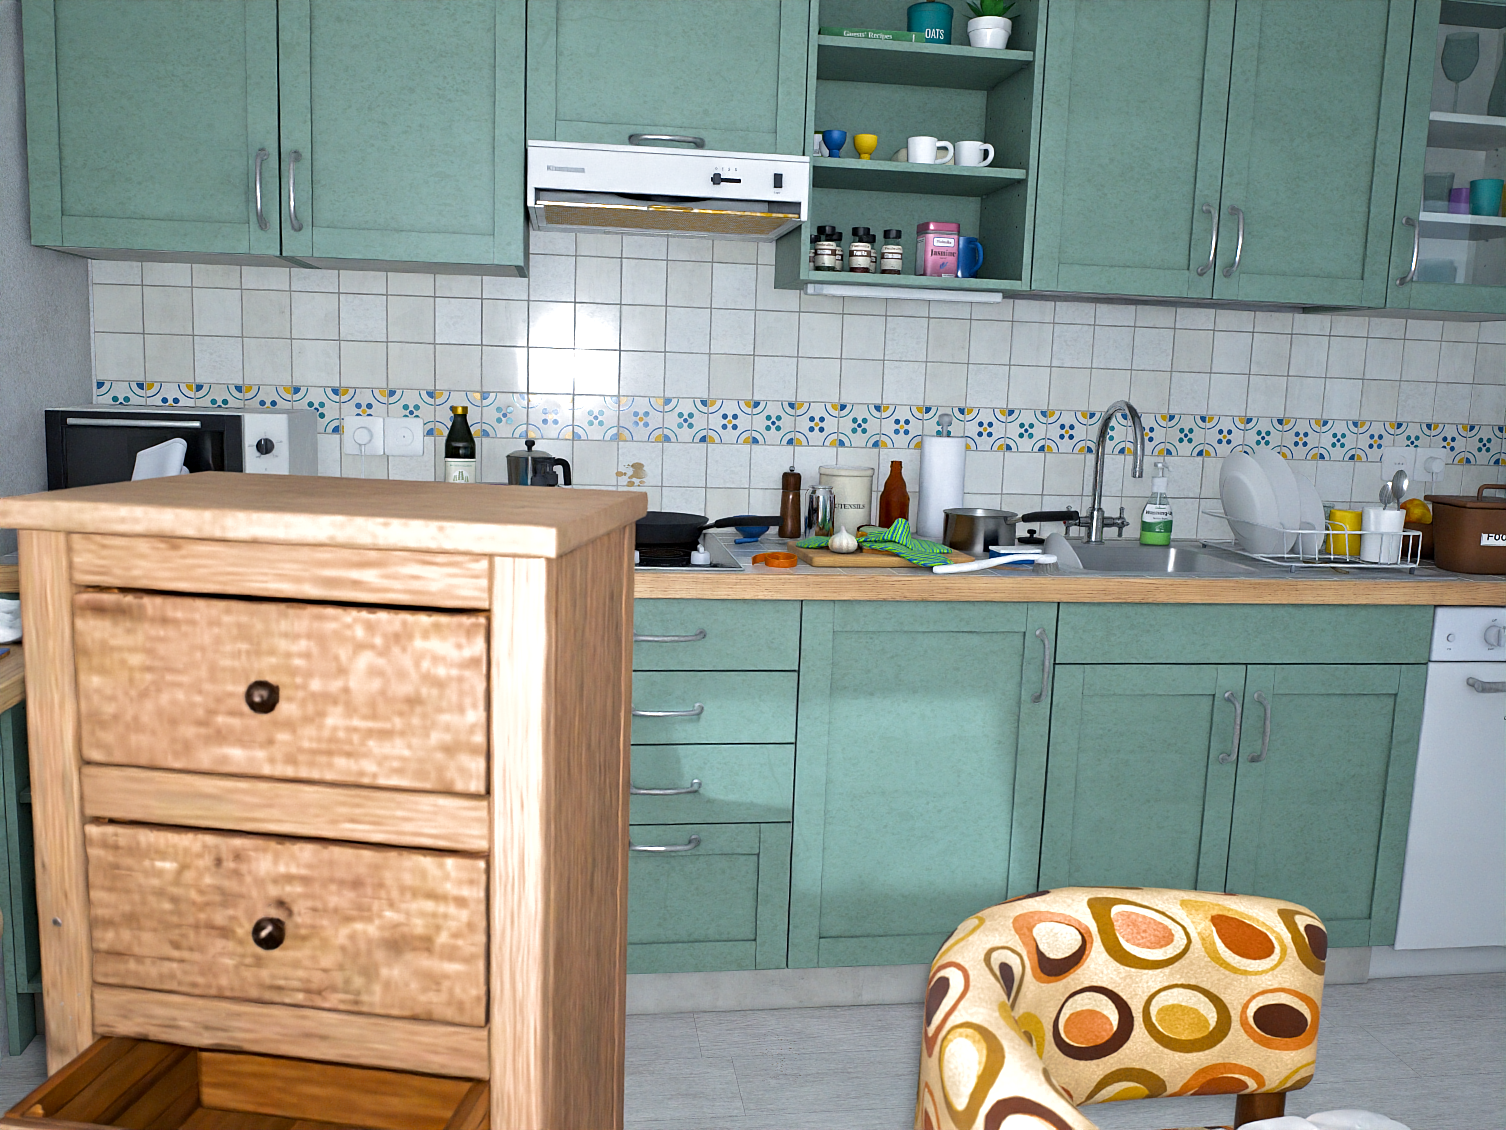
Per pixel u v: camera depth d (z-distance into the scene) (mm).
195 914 1060
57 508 1010
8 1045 2290
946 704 2434
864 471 2787
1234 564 2672
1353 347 3061
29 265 2346
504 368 2780
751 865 2427
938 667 2420
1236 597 2452
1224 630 2486
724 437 2874
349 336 2723
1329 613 2513
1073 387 2974
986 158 2819
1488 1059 2439
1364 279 2697
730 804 2394
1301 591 2470
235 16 2310
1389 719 2579
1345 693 2546
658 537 2611
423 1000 1042
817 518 2714
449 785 1010
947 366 2923
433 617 992
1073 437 2993
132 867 1062
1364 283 2699
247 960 1059
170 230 2343
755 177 2374
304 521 982
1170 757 2520
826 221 2814
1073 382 2972
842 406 2901
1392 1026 2558
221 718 1030
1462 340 3100
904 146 2814
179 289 2659
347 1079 1211
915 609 2388
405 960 1038
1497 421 3147
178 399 2692
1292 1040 1387
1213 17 2563
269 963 1057
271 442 2399
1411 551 2869
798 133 2480
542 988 1027
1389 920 2643
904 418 2927
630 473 2856
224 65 2320
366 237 2395
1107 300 2916
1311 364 3052
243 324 2688
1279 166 2640
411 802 1018
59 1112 1029
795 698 2380
